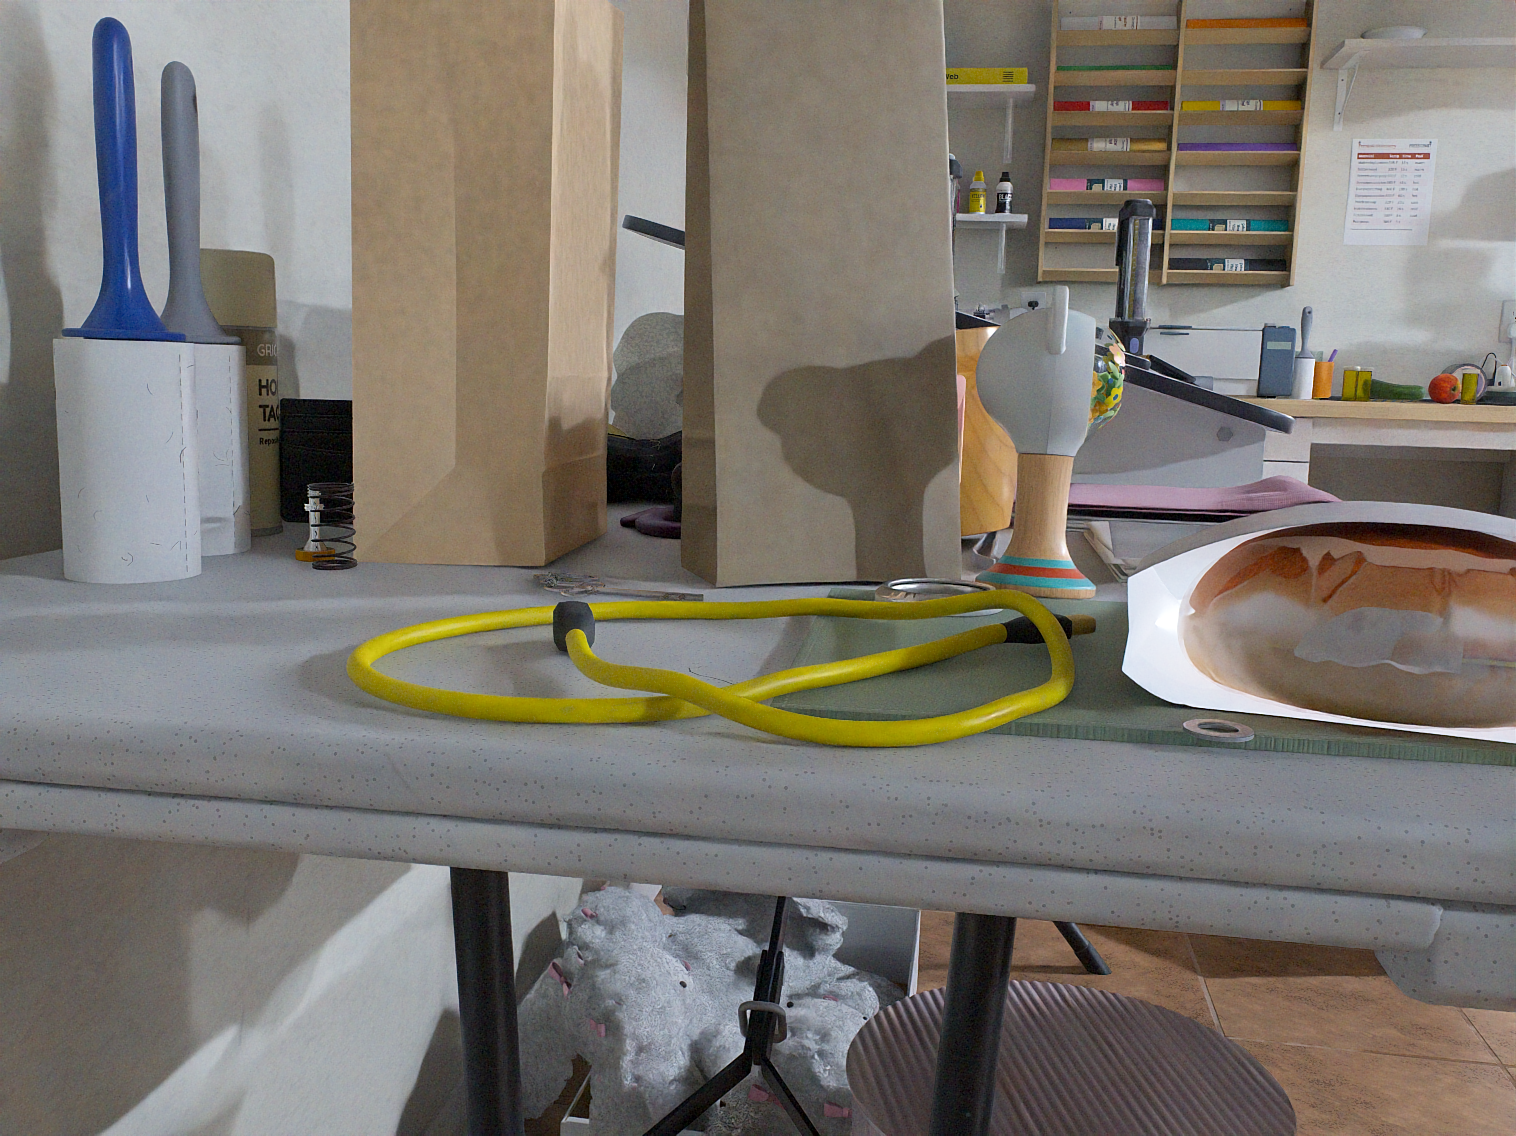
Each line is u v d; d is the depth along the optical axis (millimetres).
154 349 570
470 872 594
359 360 642
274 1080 1010
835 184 627
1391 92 3706
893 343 635
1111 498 886
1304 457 3252
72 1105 779
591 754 346
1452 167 3708
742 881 339
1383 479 3848
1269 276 3732
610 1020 1286
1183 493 937
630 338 1308
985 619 529
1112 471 1057
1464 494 3820
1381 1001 1891
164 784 362
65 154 731
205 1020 912
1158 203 3776
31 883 734
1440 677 360
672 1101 1339
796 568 620
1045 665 448
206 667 428
